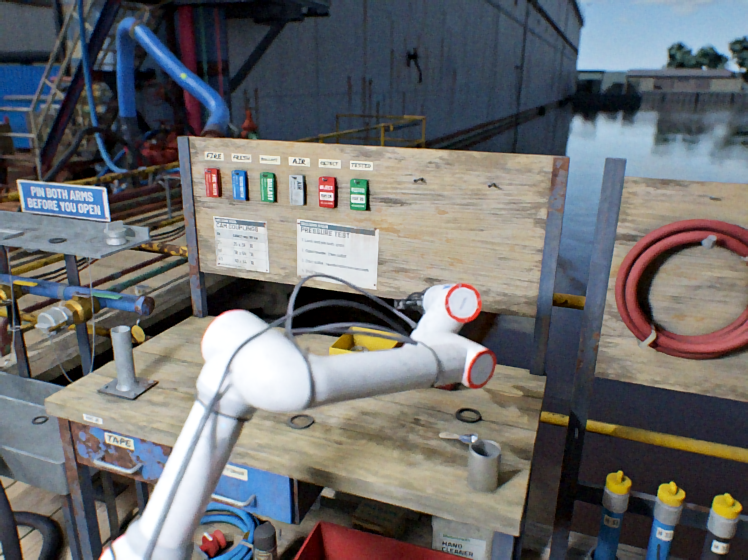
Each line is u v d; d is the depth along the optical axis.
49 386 2.241
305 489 1.395
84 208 2.111
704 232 1.376
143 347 1.828
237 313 1.015
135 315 4.190
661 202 1.454
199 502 0.963
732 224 1.376
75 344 3.708
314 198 1.777
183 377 1.648
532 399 1.561
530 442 1.374
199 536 1.927
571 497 1.792
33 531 2.278
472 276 1.678
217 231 1.936
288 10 10.390
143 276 4.438
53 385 2.235
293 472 1.299
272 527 1.695
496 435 1.399
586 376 1.662
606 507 1.594
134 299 2.042
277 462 1.307
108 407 1.492
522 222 1.583
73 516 1.879
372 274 1.786
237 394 0.943
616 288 1.505
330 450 1.332
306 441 1.364
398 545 1.706
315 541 1.764
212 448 0.953
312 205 1.787
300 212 1.808
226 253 1.950
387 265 1.760
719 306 1.479
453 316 1.188
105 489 2.144
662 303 1.525
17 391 2.319
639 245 1.453
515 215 1.583
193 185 1.916
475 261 1.661
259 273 1.929
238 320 0.987
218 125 7.333
